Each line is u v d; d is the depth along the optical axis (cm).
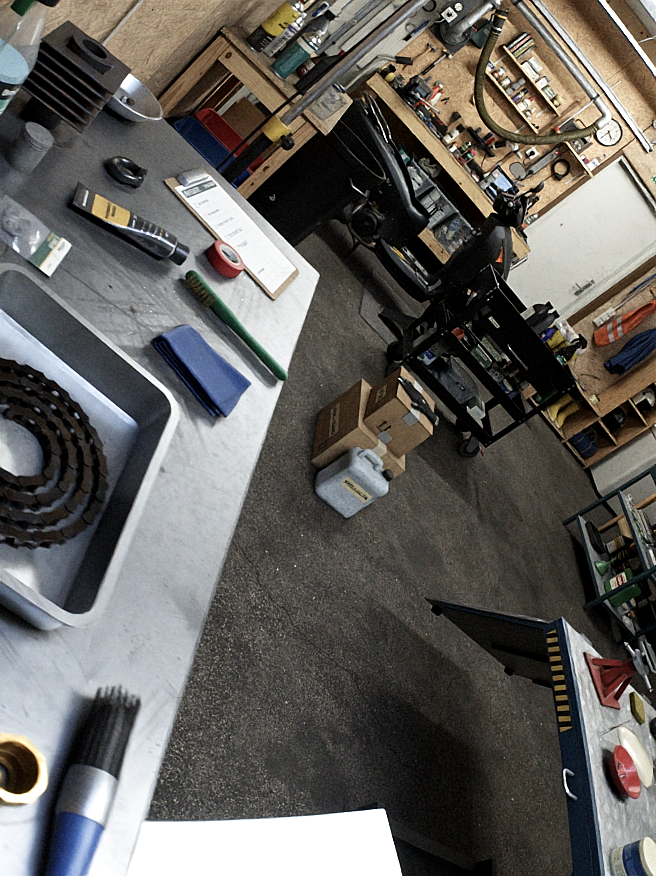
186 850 44.1
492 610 193.8
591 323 618.2
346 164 315.3
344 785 173.2
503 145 530.1
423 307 533.0
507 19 485.1
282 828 52.0
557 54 468.8
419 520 306.4
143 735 41.8
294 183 325.0
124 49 126.5
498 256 419.8
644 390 624.3
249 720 163.4
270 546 213.2
